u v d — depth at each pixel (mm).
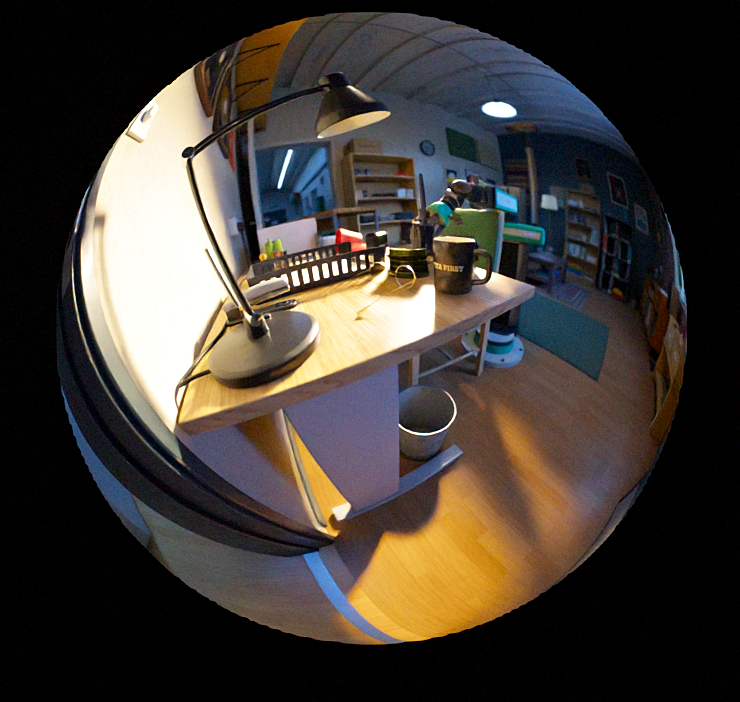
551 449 615
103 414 51
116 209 61
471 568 288
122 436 68
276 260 621
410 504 596
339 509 570
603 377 813
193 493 131
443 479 667
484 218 791
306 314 305
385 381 315
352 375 226
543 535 274
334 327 299
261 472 352
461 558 344
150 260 168
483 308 305
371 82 1478
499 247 789
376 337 265
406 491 636
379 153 2024
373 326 290
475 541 393
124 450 68
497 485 576
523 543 294
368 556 414
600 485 277
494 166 3148
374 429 357
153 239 171
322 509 595
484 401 981
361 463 397
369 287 435
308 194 5974
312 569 347
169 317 217
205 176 407
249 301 351
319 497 643
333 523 542
